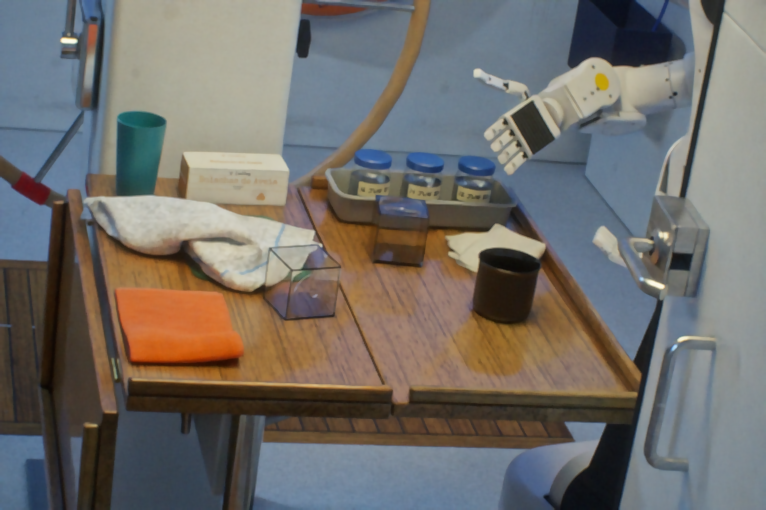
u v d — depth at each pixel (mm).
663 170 2946
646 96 3170
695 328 2349
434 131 5659
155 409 2449
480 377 2624
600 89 3122
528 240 3039
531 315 2840
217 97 3131
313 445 3955
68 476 2853
